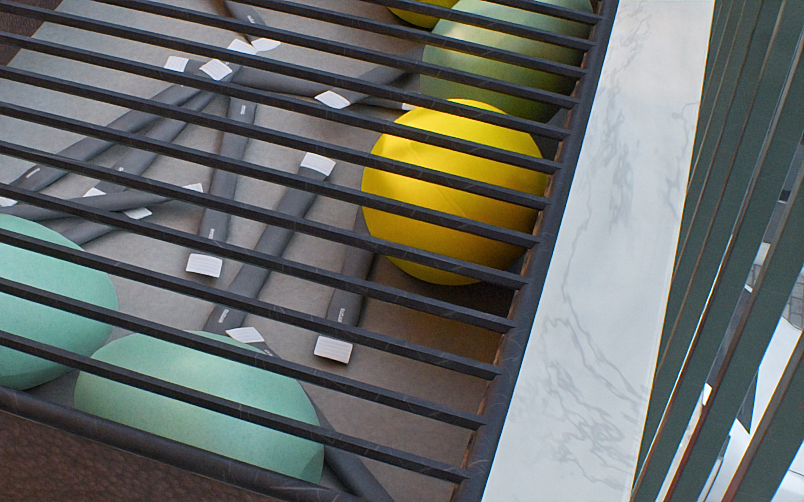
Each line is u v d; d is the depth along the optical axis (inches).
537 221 13.71
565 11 16.17
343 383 11.77
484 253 16.73
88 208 13.42
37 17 16.06
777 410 16.15
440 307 12.46
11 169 19.94
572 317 21.74
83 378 14.78
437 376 16.99
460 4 19.38
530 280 12.72
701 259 31.32
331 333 12.28
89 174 13.89
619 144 25.07
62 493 12.72
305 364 17.13
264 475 11.02
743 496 17.46
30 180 19.48
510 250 16.88
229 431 13.66
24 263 15.44
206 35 22.51
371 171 17.27
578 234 23.21
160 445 11.25
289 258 18.56
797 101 22.59
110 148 20.30
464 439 16.24
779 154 23.49
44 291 12.56
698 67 26.98
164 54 22.10
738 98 32.74
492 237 13.25
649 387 20.69
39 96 21.26
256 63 15.32
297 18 22.91
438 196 16.46
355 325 17.42
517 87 14.98
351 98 20.44
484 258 16.80
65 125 14.45
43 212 18.82
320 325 12.29
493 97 18.86
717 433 22.93
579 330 21.53
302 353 17.27
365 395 11.72
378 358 17.21
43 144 20.37
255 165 13.92
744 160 28.91
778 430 16.36
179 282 12.66
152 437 11.31
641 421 20.16
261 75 21.31
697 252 36.65
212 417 13.69
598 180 24.28
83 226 18.68
